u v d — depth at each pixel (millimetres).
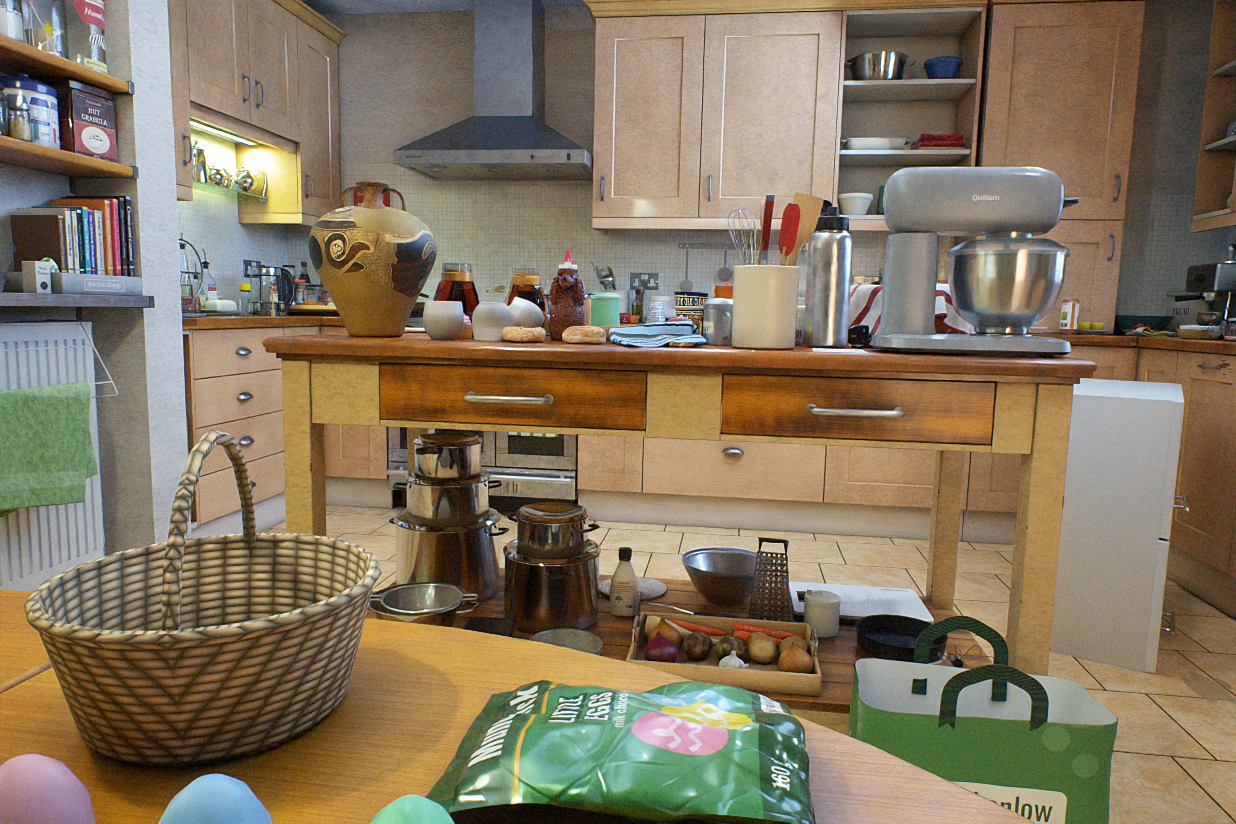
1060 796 1309
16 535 2265
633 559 3230
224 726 400
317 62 4053
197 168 3518
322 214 4145
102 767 405
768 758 366
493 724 402
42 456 2187
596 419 1635
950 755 1326
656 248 4168
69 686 398
